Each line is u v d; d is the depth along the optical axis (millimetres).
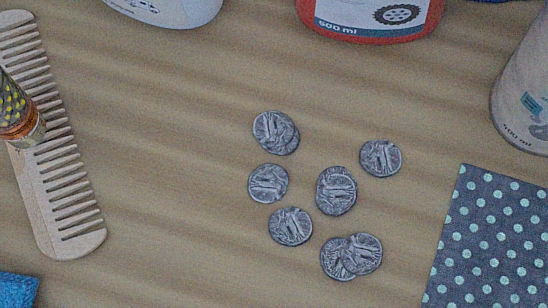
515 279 463
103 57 518
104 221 486
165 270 475
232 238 479
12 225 487
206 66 514
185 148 497
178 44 519
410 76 506
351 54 512
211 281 472
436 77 505
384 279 468
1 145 503
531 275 464
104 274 476
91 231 484
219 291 470
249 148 496
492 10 517
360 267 465
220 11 525
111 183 493
